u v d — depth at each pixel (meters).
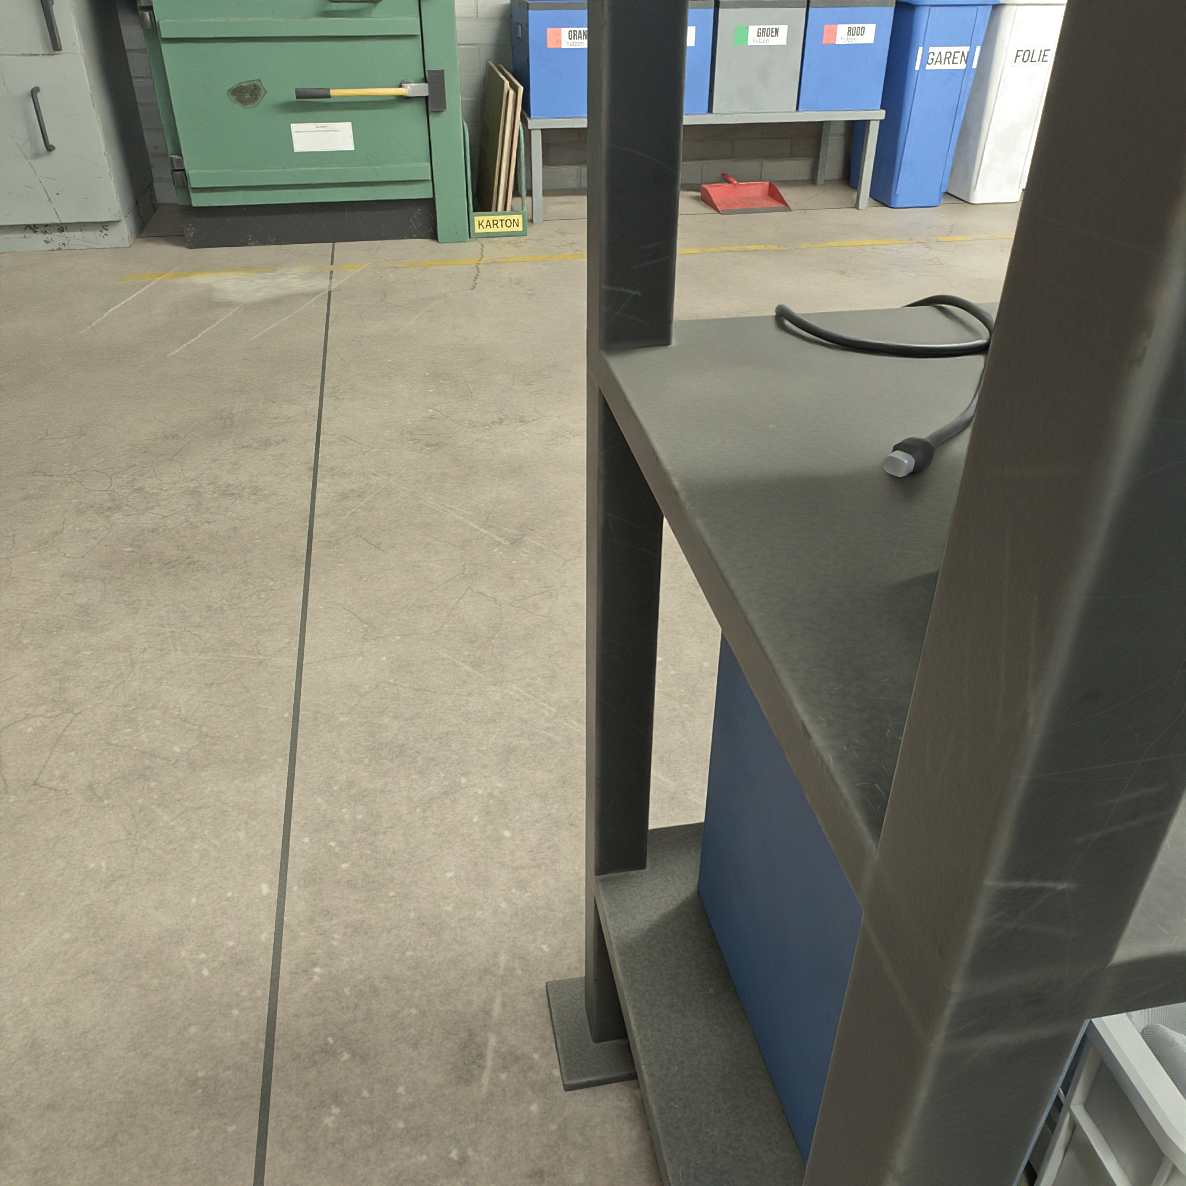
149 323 2.430
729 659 0.610
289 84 2.745
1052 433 0.165
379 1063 0.872
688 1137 0.597
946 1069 0.237
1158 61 0.135
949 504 0.399
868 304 2.572
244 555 1.557
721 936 0.697
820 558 0.366
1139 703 0.181
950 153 3.317
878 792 0.268
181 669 1.323
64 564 1.534
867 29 3.099
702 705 1.267
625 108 0.478
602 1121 0.831
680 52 0.470
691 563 0.396
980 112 3.315
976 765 0.199
